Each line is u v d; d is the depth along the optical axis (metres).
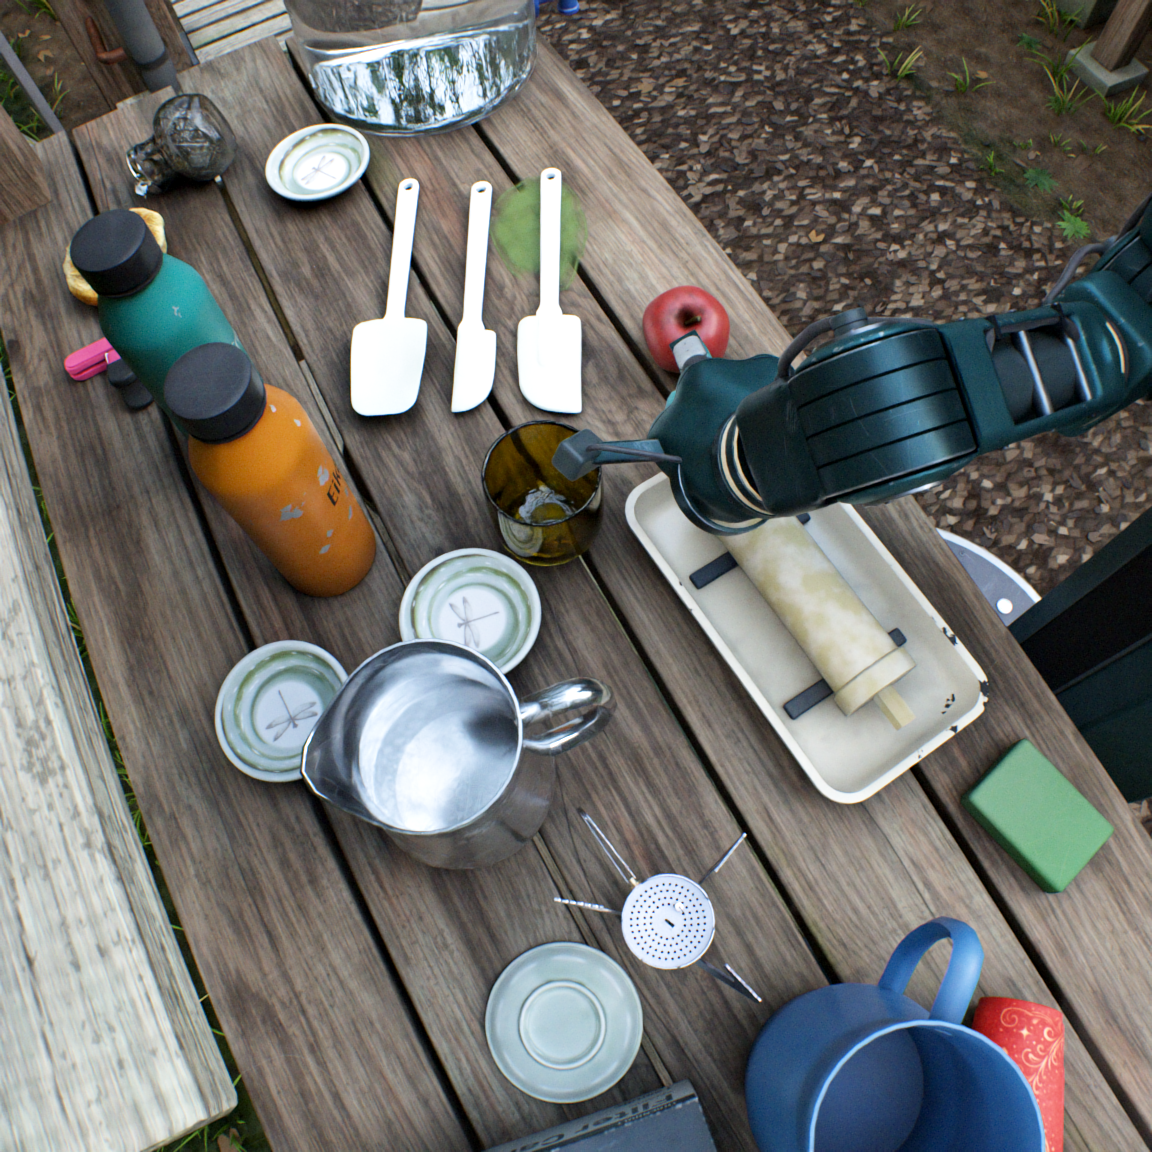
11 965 0.167
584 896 0.559
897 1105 0.500
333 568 0.597
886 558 0.607
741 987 0.455
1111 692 0.661
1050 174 1.825
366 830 0.577
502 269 0.745
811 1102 0.367
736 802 0.579
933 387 0.342
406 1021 0.532
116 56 1.142
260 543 0.552
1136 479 1.541
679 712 0.608
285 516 0.518
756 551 0.585
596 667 0.615
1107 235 1.758
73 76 2.043
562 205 0.769
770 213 1.786
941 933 0.430
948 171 1.824
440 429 0.688
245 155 0.811
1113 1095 0.501
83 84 2.028
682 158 1.850
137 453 0.689
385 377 0.691
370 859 0.570
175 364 0.446
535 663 0.617
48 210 0.797
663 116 1.902
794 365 0.702
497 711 0.596
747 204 1.796
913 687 0.600
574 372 0.694
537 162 0.792
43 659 0.193
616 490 0.664
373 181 0.790
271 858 0.571
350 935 0.552
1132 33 1.802
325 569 0.593
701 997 0.534
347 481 0.674
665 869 0.564
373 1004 0.536
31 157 0.789
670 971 0.540
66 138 0.836
